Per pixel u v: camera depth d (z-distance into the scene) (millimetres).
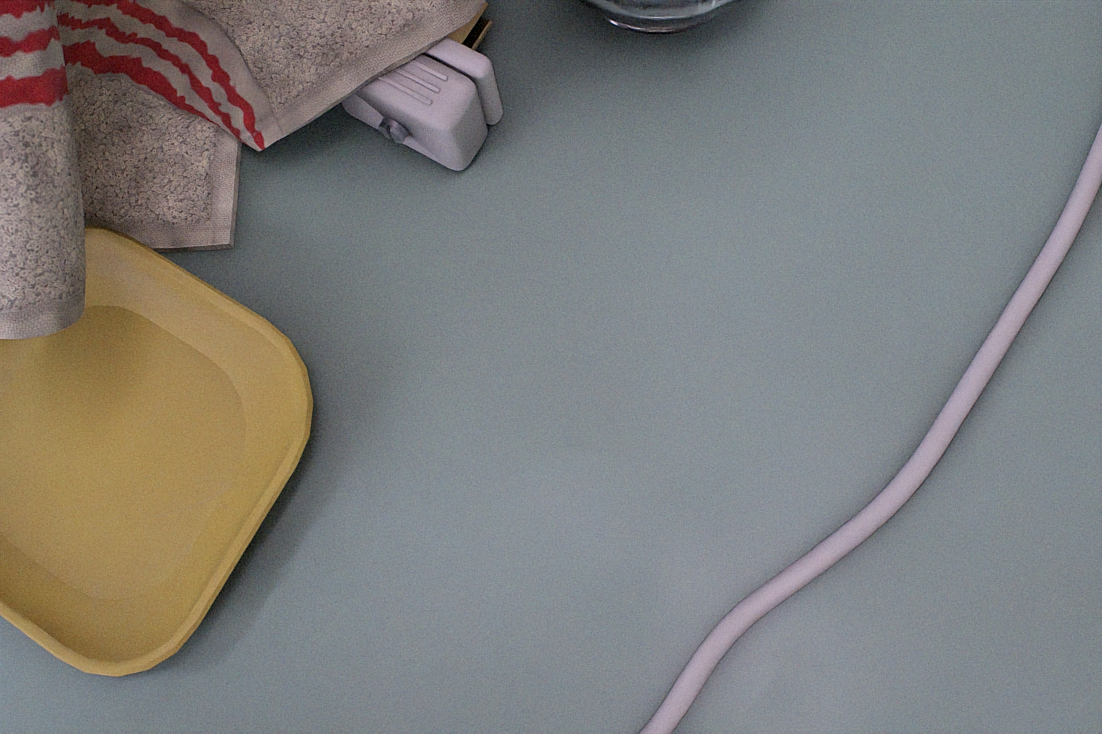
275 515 381
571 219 396
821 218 390
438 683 366
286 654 371
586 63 407
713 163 396
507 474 379
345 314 394
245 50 385
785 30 405
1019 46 398
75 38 360
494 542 374
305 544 378
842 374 378
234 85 390
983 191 388
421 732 363
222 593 377
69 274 318
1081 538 362
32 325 312
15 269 305
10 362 392
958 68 398
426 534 376
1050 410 371
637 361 384
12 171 297
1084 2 400
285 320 395
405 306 393
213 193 402
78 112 386
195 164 405
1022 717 351
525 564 372
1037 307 378
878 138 394
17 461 386
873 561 365
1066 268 380
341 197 403
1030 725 350
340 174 405
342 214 402
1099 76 394
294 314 395
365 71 368
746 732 357
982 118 394
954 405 367
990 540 364
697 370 382
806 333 382
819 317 383
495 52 411
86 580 375
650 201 395
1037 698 352
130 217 400
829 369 379
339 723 365
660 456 377
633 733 359
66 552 378
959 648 357
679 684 355
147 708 370
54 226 309
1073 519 363
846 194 391
